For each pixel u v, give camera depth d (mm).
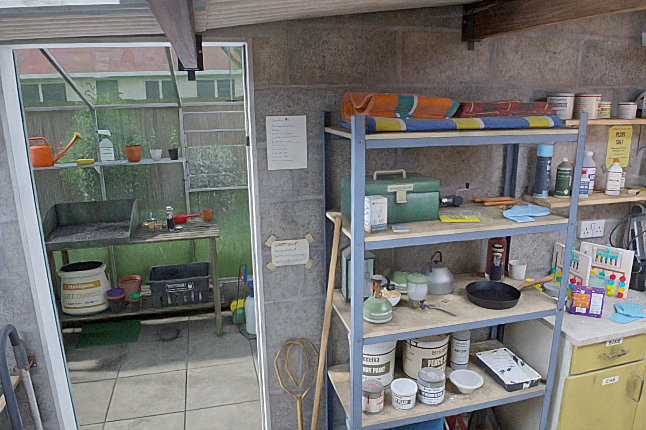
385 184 1680
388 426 1792
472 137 1580
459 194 2121
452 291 2008
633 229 2289
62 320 3261
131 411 2676
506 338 2336
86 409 2689
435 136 1545
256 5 1405
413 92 1949
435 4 1841
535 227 1737
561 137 1670
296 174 1908
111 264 3745
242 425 2568
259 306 2024
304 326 2085
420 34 1896
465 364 2083
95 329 3594
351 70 1861
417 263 2152
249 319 3525
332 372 2092
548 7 1465
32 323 1786
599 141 2247
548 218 1774
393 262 2119
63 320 3263
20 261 1722
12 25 1316
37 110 3338
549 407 2045
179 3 500
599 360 1944
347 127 1763
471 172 2109
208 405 2739
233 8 1392
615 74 2180
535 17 1528
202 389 2892
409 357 2004
